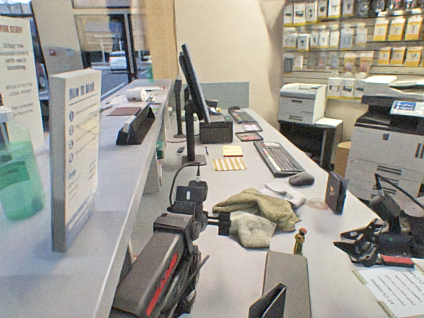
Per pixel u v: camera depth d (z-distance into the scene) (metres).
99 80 0.351
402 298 0.600
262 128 1.833
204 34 3.304
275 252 0.705
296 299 0.571
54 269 0.319
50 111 0.271
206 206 0.969
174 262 0.458
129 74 6.287
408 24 2.449
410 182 2.408
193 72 1.035
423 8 2.387
